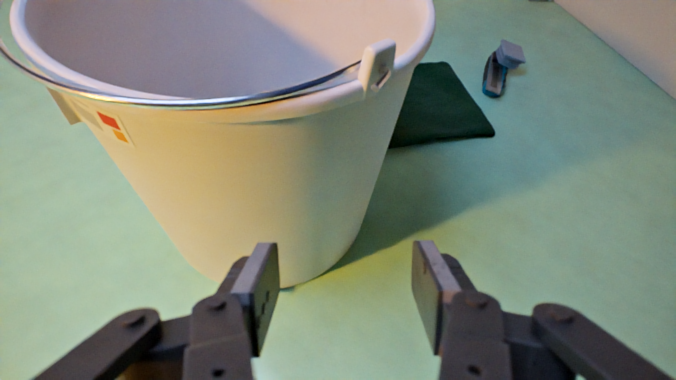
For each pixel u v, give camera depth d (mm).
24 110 584
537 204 542
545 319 85
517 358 87
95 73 328
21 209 467
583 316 86
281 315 406
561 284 459
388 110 272
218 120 194
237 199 266
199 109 189
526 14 969
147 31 384
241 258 129
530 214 528
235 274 118
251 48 469
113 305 399
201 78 465
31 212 465
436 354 106
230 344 71
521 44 859
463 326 83
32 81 631
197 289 418
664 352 414
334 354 384
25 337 371
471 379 62
